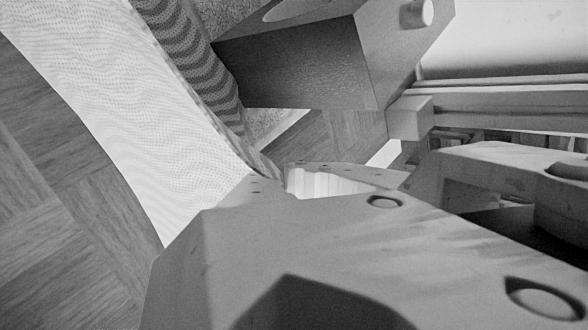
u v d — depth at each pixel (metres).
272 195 0.070
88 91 0.125
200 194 0.141
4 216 0.147
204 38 0.198
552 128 0.308
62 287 0.167
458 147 0.058
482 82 0.350
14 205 0.149
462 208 0.059
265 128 0.242
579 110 0.295
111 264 0.182
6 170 0.145
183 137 0.122
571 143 1.426
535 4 0.306
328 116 0.298
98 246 0.176
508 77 0.342
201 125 0.110
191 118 0.110
